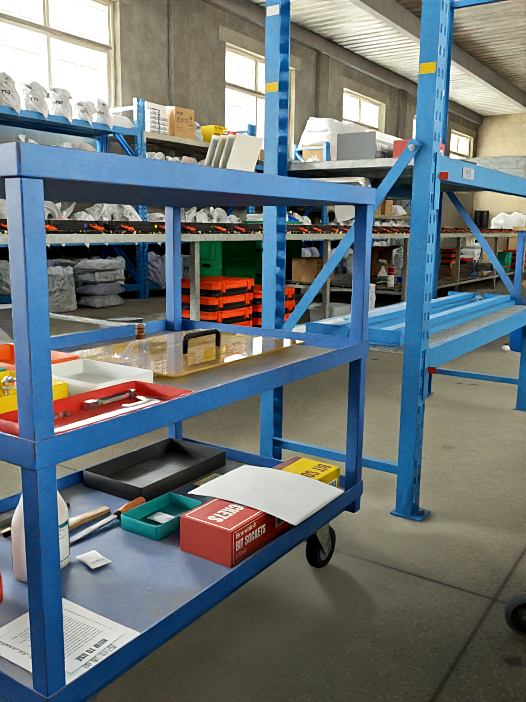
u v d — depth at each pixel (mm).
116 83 7569
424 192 1679
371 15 9702
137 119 6852
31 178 727
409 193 2753
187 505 1448
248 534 1242
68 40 7044
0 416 894
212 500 1331
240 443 2440
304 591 1452
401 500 1839
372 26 10211
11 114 5654
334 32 10549
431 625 1334
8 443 791
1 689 880
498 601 1423
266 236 1960
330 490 1398
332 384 3379
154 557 1243
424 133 1658
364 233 1432
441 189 2988
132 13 7554
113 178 818
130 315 5875
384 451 2373
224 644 1265
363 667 1204
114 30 7472
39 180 735
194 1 8372
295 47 10369
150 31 7813
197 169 945
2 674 873
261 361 1395
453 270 7831
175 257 1745
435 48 1614
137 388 1099
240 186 1034
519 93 14680
